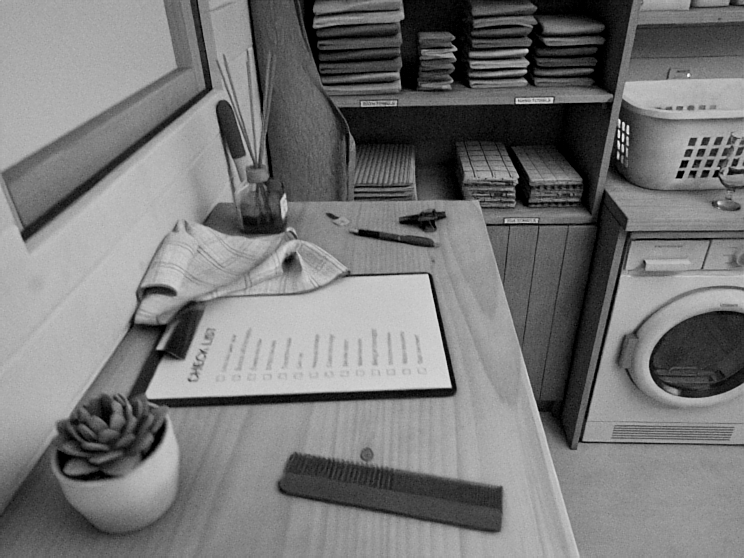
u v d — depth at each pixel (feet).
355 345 1.963
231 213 2.977
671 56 6.075
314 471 1.508
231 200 3.394
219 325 2.089
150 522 1.391
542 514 1.392
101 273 1.936
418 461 1.542
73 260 1.773
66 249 1.736
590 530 5.612
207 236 2.536
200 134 2.880
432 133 6.585
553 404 6.882
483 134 6.563
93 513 1.297
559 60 5.099
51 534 1.387
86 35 2.181
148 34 2.709
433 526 1.372
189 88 2.984
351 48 4.939
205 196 2.950
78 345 1.799
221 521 1.402
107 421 1.340
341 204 3.034
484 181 5.518
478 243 2.608
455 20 5.942
